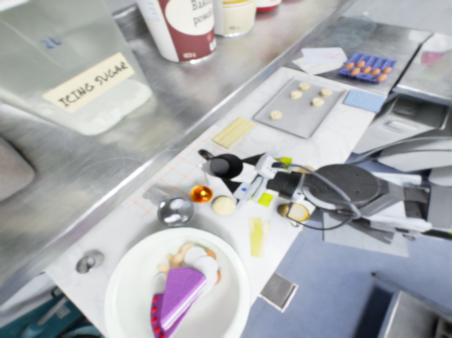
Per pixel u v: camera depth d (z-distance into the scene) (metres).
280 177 0.261
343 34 1.094
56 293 0.775
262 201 0.265
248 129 0.738
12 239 0.136
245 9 0.238
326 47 1.031
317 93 0.839
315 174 0.168
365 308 1.077
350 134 0.713
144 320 0.401
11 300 0.545
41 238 0.135
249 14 0.249
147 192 0.532
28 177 0.157
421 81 0.851
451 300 1.078
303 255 1.232
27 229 0.139
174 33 0.198
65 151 0.176
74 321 0.615
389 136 1.157
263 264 0.501
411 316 0.899
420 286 1.118
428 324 0.882
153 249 0.483
